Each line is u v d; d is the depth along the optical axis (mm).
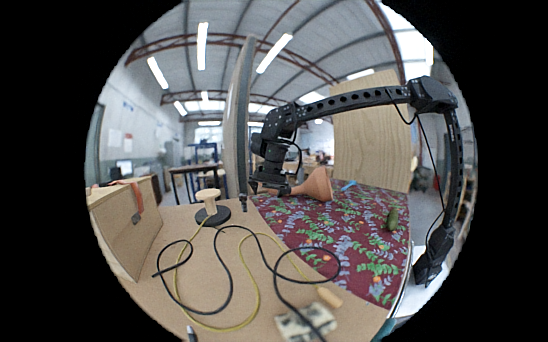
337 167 818
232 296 78
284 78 2782
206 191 296
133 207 78
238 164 534
